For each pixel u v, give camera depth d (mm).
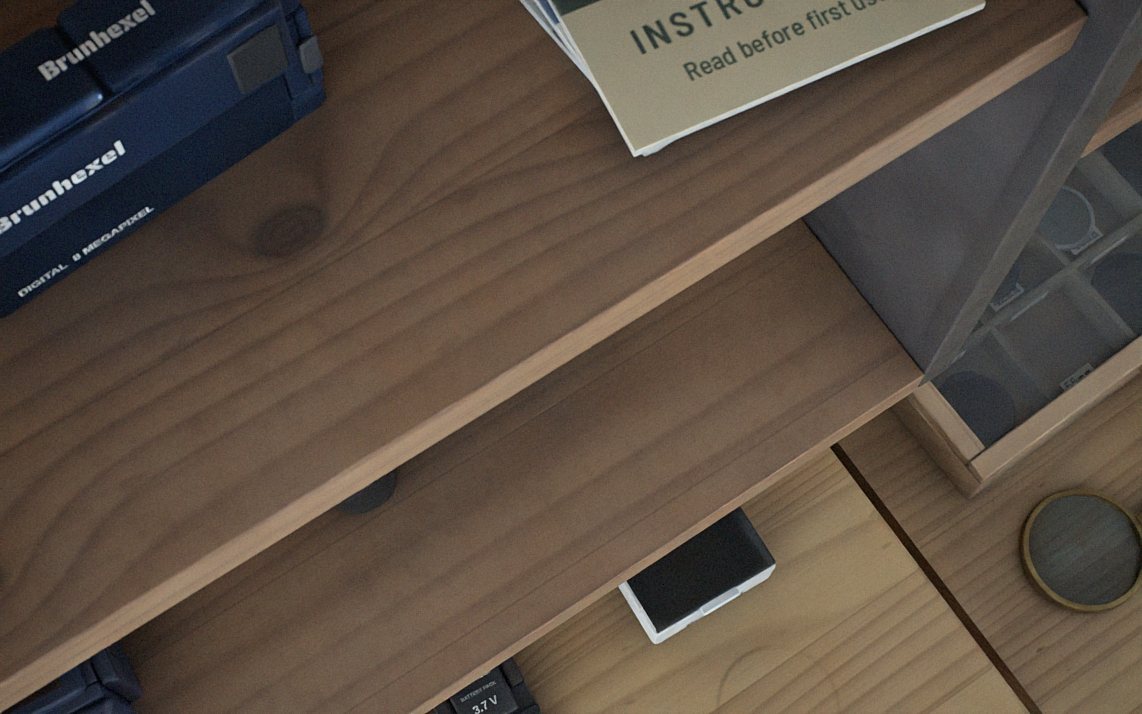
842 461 1060
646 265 411
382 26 436
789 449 659
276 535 398
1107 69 449
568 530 645
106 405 396
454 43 434
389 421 395
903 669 915
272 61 383
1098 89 459
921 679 913
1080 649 1001
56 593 379
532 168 421
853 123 427
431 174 420
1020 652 999
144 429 394
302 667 624
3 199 357
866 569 936
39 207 368
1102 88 461
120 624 384
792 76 421
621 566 640
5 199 358
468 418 410
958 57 435
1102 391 1012
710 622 923
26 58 362
